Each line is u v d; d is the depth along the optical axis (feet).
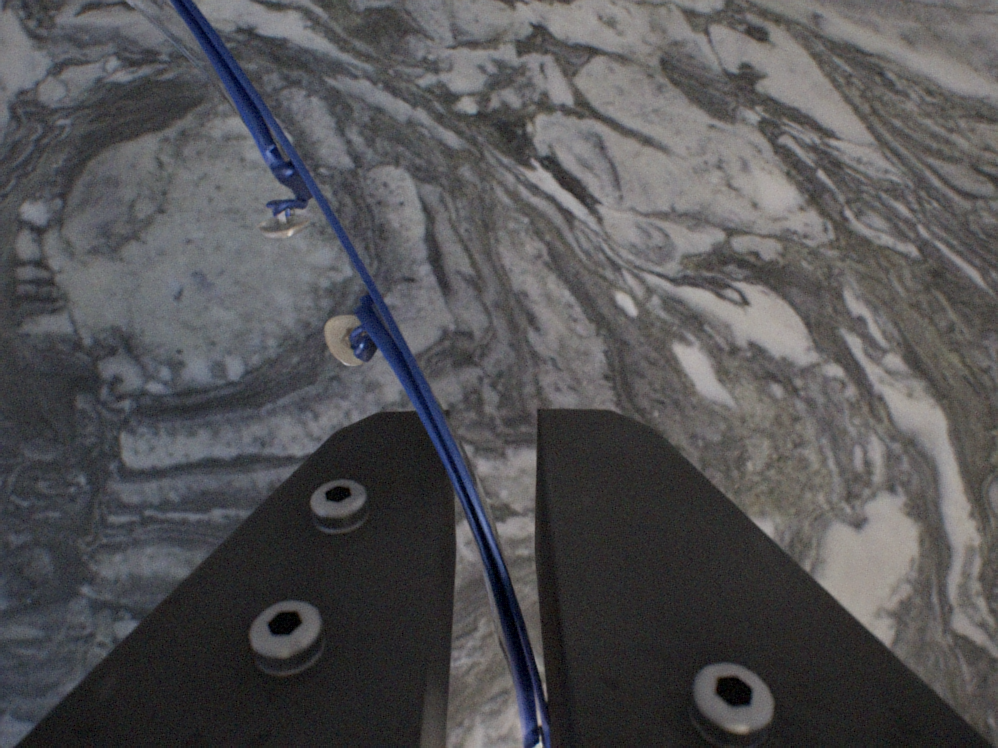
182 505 0.818
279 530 0.252
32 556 0.809
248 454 0.829
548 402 0.836
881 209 0.878
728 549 0.241
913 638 0.779
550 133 0.905
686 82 0.917
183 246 0.881
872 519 0.804
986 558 0.794
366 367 0.848
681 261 0.868
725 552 0.240
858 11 0.934
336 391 0.842
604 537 0.246
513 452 0.825
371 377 0.845
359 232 0.882
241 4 0.949
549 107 0.912
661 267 0.867
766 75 0.917
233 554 0.241
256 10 0.947
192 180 0.899
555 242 0.876
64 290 0.872
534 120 0.909
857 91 0.911
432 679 0.216
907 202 0.880
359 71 0.926
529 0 0.944
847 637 0.208
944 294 0.856
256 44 0.936
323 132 0.910
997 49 0.920
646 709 0.187
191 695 0.192
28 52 0.939
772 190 0.885
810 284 0.860
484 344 0.851
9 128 0.917
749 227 0.876
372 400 0.840
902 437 0.822
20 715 0.776
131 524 0.815
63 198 0.896
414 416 0.319
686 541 0.245
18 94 0.927
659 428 0.828
